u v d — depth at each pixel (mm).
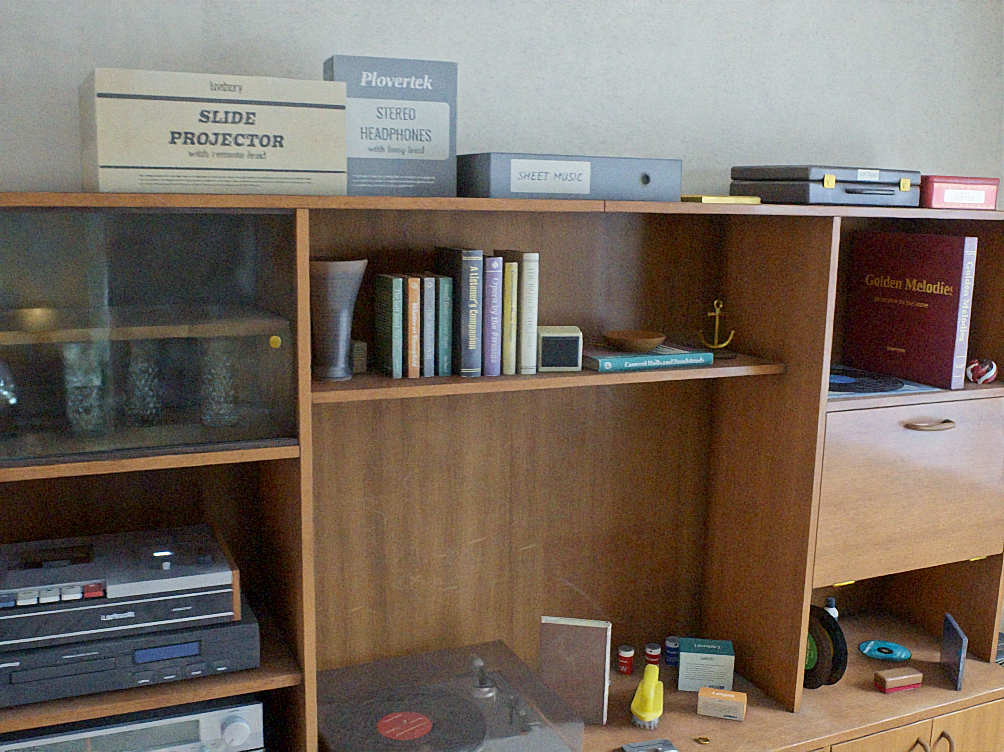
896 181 2044
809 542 2004
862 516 2053
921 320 2178
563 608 2215
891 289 2252
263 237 1728
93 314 1610
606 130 2081
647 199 1762
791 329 2018
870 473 2041
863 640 2423
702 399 2269
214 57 1748
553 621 2006
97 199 1365
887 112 2373
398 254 1923
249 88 1450
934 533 2149
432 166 1695
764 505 2127
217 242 1783
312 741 1640
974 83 2471
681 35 2113
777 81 2231
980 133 2507
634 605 2292
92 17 1658
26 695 1475
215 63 1751
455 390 1755
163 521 1829
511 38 1963
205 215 1767
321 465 1933
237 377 1839
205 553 1607
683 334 2217
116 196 1374
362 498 1979
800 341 1995
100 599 1502
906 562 2129
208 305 1766
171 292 1766
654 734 1981
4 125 1633
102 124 1369
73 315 1593
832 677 2156
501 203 1607
